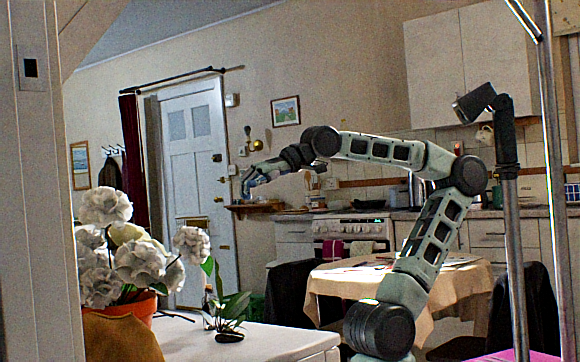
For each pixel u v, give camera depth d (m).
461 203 1.700
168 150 6.421
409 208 3.999
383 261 3.036
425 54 4.103
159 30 5.975
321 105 5.085
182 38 6.170
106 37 6.064
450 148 4.352
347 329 1.591
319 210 4.618
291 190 5.352
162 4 5.125
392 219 3.986
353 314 1.591
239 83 5.686
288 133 5.336
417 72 4.150
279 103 5.377
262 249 5.620
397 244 3.999
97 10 3.769
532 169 3.984
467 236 3.679
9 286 0.675
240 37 5.643
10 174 0.682
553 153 1.764
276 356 1.245
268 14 5.404
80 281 1.131
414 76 4.166
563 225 1.764
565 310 1.767
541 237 3.393
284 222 4.786
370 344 1.521
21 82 0.708
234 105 5.701
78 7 3.695
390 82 4.647
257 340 1.375
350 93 4.890
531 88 3.682
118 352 1.039
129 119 6.381
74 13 3.675
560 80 3.844
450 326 3.786
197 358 1.271
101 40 6.166
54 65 0.747
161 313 1.670
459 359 2.565
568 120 3.859
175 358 1.284
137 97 6.713
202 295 6.206
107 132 7.128
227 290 5.961
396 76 4.610
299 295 3.318
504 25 3.743
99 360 1.036
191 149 6.183
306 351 1.301
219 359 1.251
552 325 2.601
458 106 1.381
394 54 4.610
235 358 1.249
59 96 0.749
